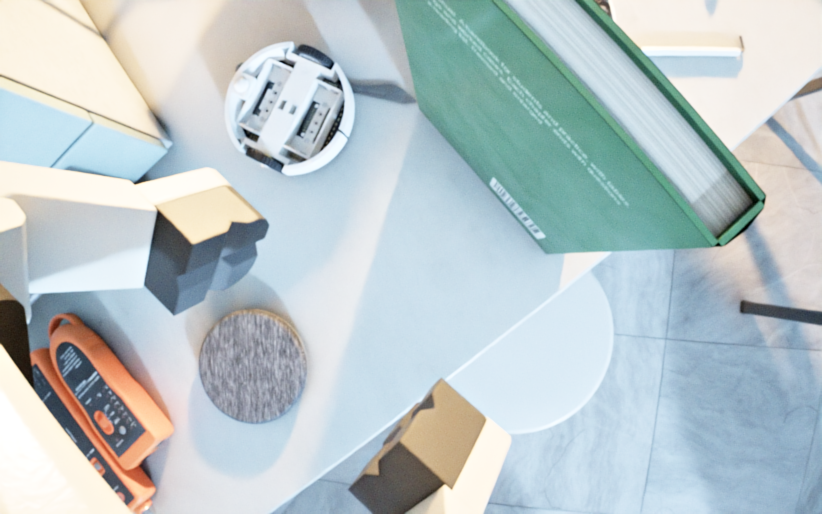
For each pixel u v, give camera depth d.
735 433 1.020
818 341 1.003
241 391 0.337
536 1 0.123
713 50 0.314
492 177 0.293
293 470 0.345
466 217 0.335
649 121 0.119
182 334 0.355
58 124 0.238
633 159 0.119
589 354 0.626
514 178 0.246
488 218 0.334
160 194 0.067
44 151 0.246
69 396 0.341
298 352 0.334
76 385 0.336
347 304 0.343
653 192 0.122
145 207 0.064
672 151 0.119
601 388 1.055
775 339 1.015
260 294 0.349
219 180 0.077
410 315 0.338
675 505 1.031
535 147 0.180
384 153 0.342
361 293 0.342
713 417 1.027
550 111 0.142
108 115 0.279
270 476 0.347
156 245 0.069
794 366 1.008
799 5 0.312
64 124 0.242
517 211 0.304
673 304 1.041
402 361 0.338
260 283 0.350
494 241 0.333
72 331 0.341
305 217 0.347
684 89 0.321
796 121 1.016
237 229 0.073
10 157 0.229
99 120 0.266
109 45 0.367
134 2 0.365
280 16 0.352
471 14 0.138
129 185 0.065
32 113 0.218
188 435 0.354
